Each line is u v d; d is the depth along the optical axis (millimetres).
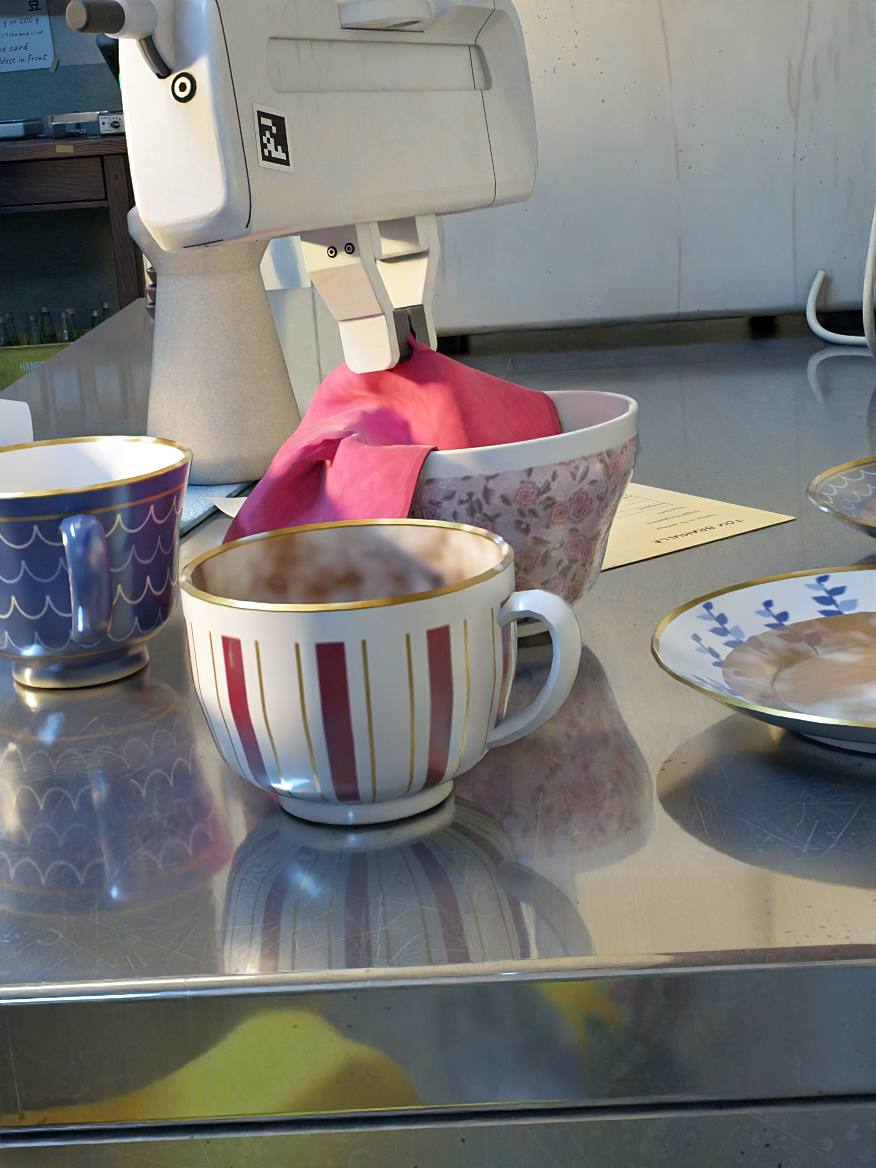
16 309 5756
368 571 505
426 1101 392
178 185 516
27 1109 395
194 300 823
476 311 1160
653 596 636
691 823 448
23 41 5535
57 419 1059
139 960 398
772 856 427
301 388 1106
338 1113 394
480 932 399
